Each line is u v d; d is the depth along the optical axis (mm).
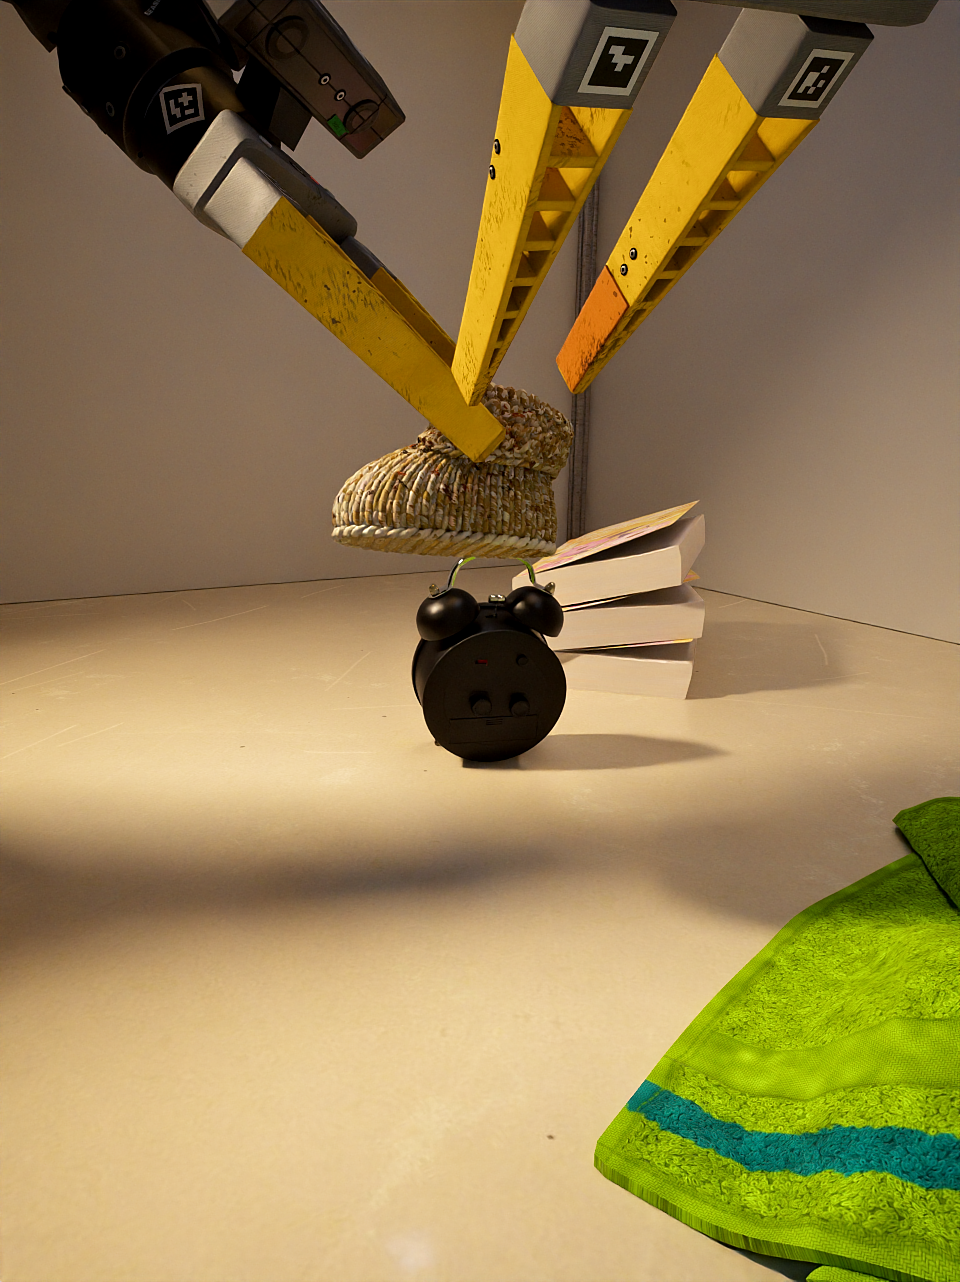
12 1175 238
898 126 858
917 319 863
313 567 1155
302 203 380
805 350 976
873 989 276
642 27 195
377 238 1107
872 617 941
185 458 1044
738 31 232
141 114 375
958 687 715
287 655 780
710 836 444
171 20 372
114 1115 259
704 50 1051
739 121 238
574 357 323
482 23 1119
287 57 345
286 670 733
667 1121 255
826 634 897
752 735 594
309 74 362
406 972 329
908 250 863
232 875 398
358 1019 303
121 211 957
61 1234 221
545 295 1248
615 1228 225
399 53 1074
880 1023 257
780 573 1038
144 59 362
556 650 689
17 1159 243
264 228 326
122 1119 258
